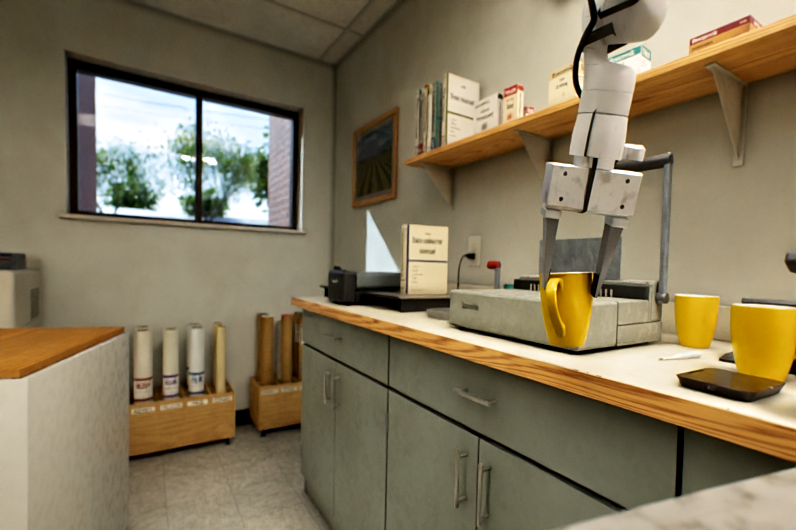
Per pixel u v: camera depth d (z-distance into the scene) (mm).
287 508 2045
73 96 2559
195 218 2964
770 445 504
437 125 1865
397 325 1238
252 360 3100
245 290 3051
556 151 1567
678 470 650
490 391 992
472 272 1971
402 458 1328
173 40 2728
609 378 679
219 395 2670
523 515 905
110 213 2684
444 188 2070
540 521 866
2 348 1353
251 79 3007
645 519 280
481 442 1018
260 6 2599
